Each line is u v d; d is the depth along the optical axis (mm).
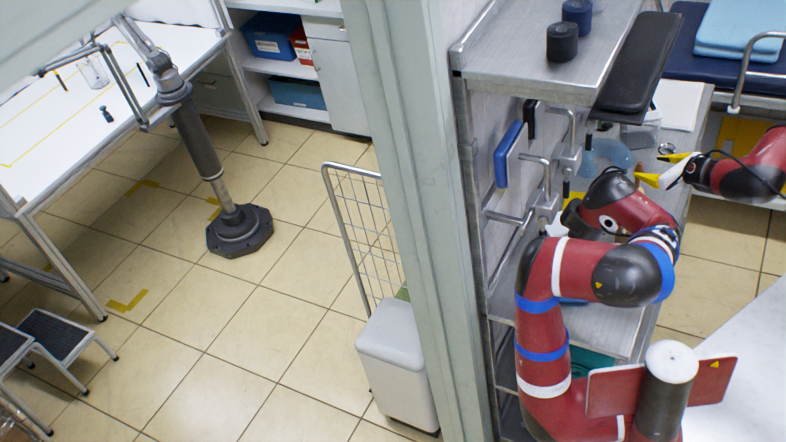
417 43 1096
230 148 4014
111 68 2501
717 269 2739
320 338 2840
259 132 3888
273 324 2943
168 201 3736
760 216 2905
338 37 3262
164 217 3636
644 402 1137
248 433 2565
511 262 1838
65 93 3276
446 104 1213
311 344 2825
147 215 3676
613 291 1021
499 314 1717
